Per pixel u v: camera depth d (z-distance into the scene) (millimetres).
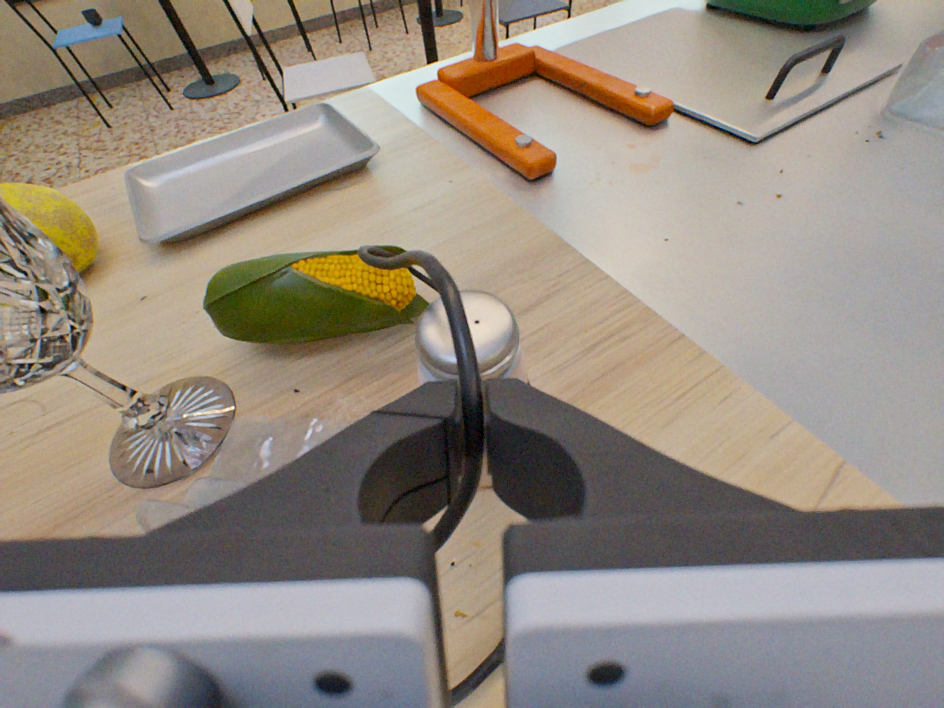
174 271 339
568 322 273
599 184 364
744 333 256
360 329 263
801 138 381
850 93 424
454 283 103
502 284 299
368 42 3150
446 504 85
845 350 243
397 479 72
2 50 2763
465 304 141
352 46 3300
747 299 272
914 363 234
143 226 351
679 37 529
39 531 217
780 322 259
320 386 258
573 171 379
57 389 274
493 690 163
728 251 300
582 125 429
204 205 393
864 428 214
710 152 380
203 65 2886
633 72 477
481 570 189
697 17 566
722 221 321
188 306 312
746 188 343
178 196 407
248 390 261
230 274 239
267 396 257
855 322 254
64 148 2591
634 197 348
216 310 241
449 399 89
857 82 419
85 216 336
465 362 93
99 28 2513
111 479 232
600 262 304
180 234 345
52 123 2851
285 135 463
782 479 202
